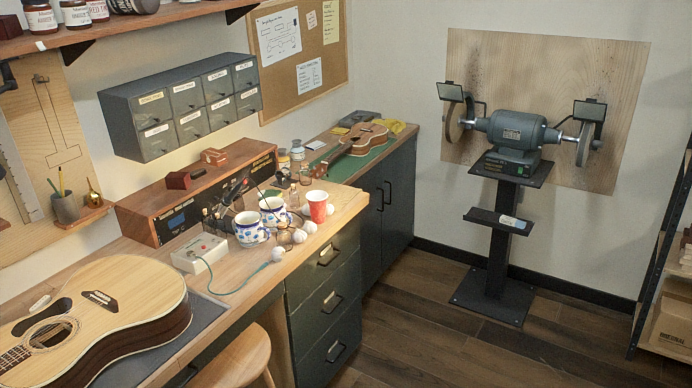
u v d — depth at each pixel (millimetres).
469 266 3045
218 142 2109
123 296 1332
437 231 3090
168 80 1682
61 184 1499
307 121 2628
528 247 2796
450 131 2392
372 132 2545
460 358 2416
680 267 2085
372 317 2687
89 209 1614
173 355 1285
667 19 2005
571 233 2622
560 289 2787
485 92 2534
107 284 1380
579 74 2262
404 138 2671
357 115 2929
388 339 2543
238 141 2189
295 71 2424
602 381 2267
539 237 2732
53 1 1424
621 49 2131
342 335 2198
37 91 1428
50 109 1471
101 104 1611
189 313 1373
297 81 2454
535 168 2358
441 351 2459
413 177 2938
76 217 1548
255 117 2272
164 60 1787
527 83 2403
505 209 2477
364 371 2369
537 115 2245
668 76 2087
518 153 2303
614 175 2372
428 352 2457
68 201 1513
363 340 2543
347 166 2363
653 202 2336
